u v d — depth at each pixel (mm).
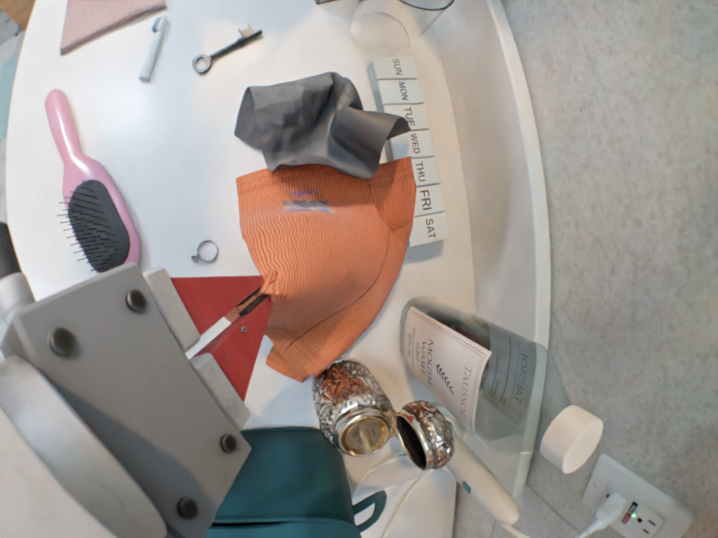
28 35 143
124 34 194
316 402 255
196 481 61
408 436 224
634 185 142
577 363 214
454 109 291
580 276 205
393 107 254
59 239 209
